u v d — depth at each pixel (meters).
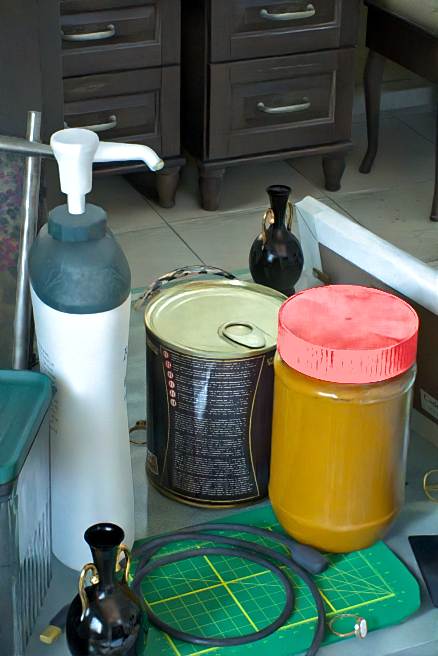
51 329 0.801
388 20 3.193
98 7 2.943
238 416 0.904
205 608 0.847
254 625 0.835
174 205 3.254
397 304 0.869
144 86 3.066
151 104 3.100
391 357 0.826
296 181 3.392
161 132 3.133
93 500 0.850
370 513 0.875
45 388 0.798
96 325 0.792
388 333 0.837
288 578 0.867
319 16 3.102
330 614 0.844
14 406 0.794
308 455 0.857
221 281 0.968
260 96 3.133
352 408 0.833
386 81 3.786
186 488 0.936
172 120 3.130
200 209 3.242
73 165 0.783
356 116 3.780
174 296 0.952
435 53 3.058
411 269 0.931
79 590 0.755
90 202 3.266
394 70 3.786
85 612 0.765
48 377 0.809
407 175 3.435
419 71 3.126
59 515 0.863
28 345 1.022
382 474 0.864
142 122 3.105
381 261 0.952
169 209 3.240
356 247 0.973
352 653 0.831
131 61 3.027
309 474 0.863
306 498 0.872
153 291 1.129
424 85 3.833
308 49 3.125
